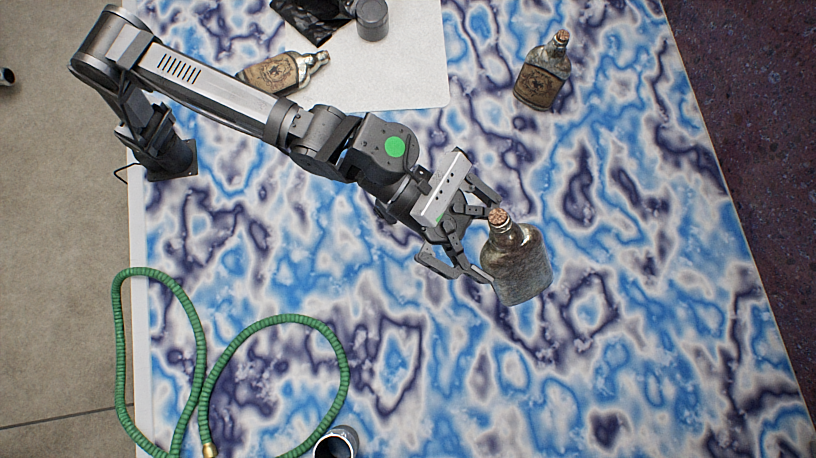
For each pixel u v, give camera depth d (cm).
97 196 181.0
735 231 93.9
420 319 89.9
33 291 172.2
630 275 91.8
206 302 90.9
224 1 107.5
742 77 88.4
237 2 107.4
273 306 90.6
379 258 92.8
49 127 188.2
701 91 99.1
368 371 87.6
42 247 176.2
